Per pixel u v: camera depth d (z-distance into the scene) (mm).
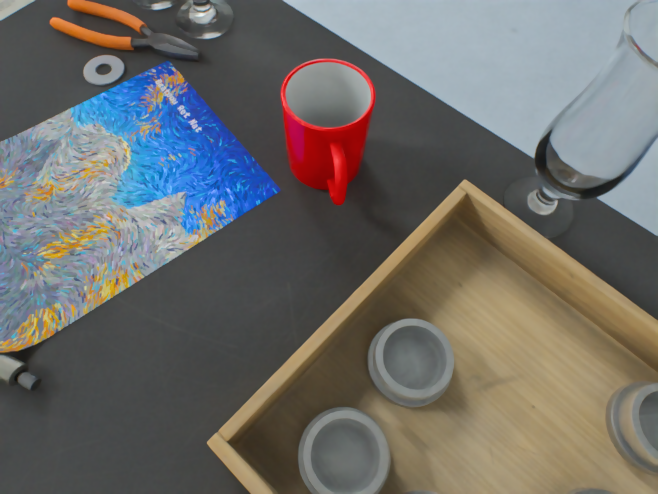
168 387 382
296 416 371
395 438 367
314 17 1746
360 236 446
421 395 354
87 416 371
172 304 412
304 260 434
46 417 370
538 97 1614
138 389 381
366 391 381
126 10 566
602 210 467
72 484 350
